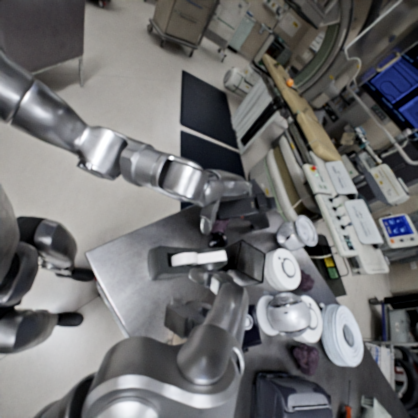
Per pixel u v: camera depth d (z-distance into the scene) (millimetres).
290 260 515
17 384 657
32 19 838
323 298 585
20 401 637
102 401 88
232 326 164
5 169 990
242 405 322
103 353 867
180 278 380
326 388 431
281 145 1793
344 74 2645
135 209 1315
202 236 456
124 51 2187
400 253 2963
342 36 2190
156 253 319
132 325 300
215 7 2506
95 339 877
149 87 2079
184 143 1903
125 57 2133
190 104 2325
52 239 429
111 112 1612
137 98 1881
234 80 2750
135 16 2894
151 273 324
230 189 331
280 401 280
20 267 325
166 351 126
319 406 299
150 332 309
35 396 669
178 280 376
